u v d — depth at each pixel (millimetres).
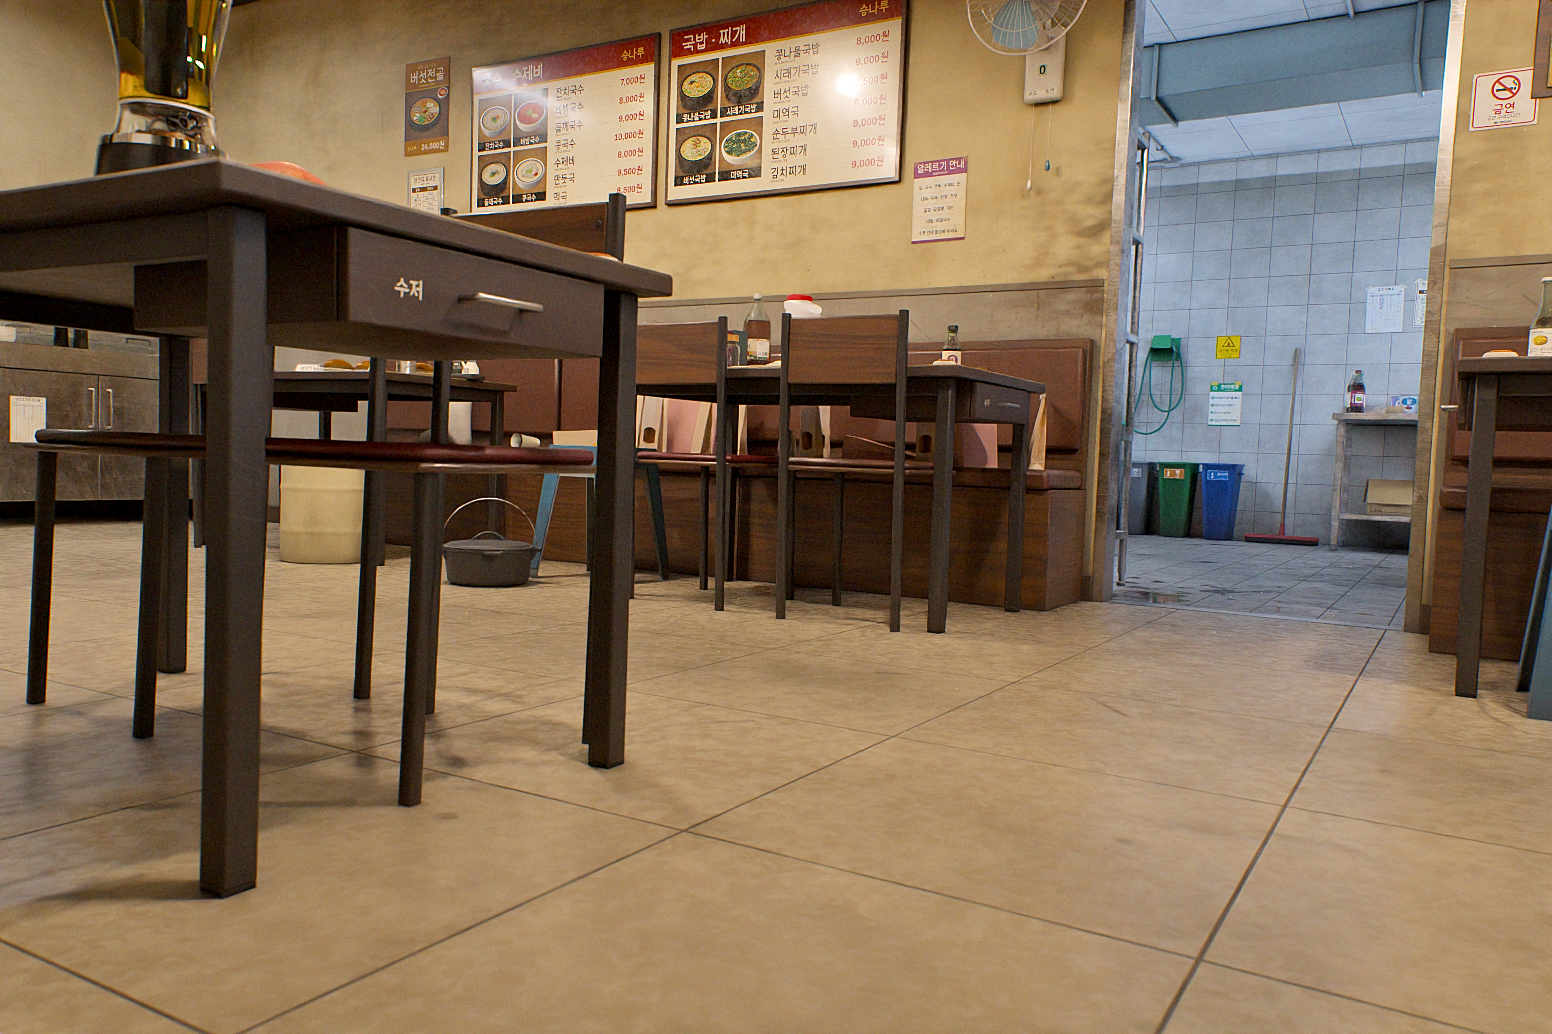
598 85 4986
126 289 1841
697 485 4309
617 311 1624
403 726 1462
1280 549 7055
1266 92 5767
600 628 1655
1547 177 3272
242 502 1143
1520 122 3300
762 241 4603
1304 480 7755
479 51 5372
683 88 4756
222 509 1136
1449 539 3062
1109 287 3895
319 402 4883
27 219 1263
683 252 4805
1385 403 7500
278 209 1143
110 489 5698
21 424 5343
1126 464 4478
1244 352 7928
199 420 4780
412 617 1457
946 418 3048
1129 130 3861
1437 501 3421
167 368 2196
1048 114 3993
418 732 1462
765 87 4552
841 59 4376
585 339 1516
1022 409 3435
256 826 1178
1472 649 2461
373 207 1213
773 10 4525
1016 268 4064
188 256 1172
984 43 3857
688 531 4335
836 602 3571
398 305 1255
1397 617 3834
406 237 1267
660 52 4833
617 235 1774
